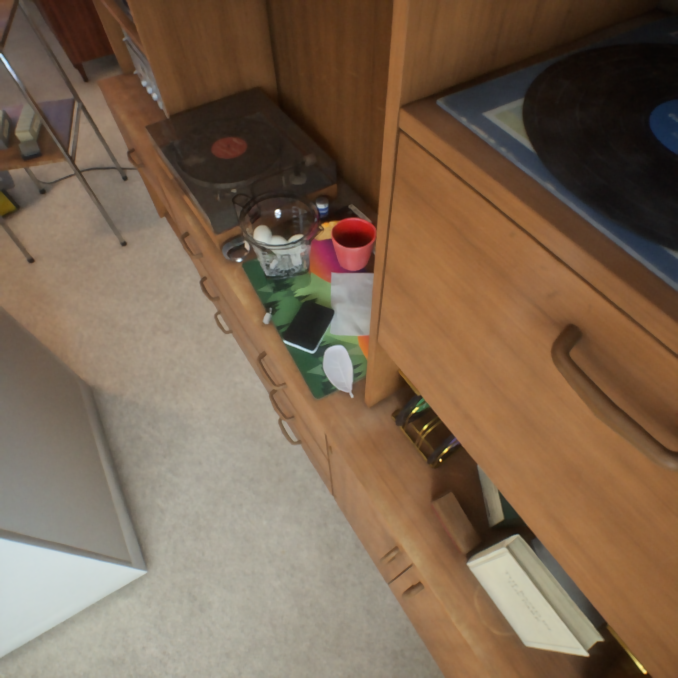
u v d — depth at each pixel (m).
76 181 2.465
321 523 1.499
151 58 1.164
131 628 1.336
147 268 2.117
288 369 0.988
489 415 0.509
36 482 1.032
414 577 0.855
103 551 1.189
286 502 1.537
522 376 0.419
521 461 0.495
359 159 1.197
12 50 3.272
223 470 1.597
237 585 1.399
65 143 1.857
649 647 0.452
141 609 1.363
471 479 0.857
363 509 1.000
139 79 1.655
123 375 1.805
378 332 0.693
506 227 0.344
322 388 0.958
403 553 0.832
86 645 1.314
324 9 1.011
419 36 0.345
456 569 0.772
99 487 1.374
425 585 0.796
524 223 0.327
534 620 0.623
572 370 0.311
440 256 0.441
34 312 1.977
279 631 1.332
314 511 1.521
